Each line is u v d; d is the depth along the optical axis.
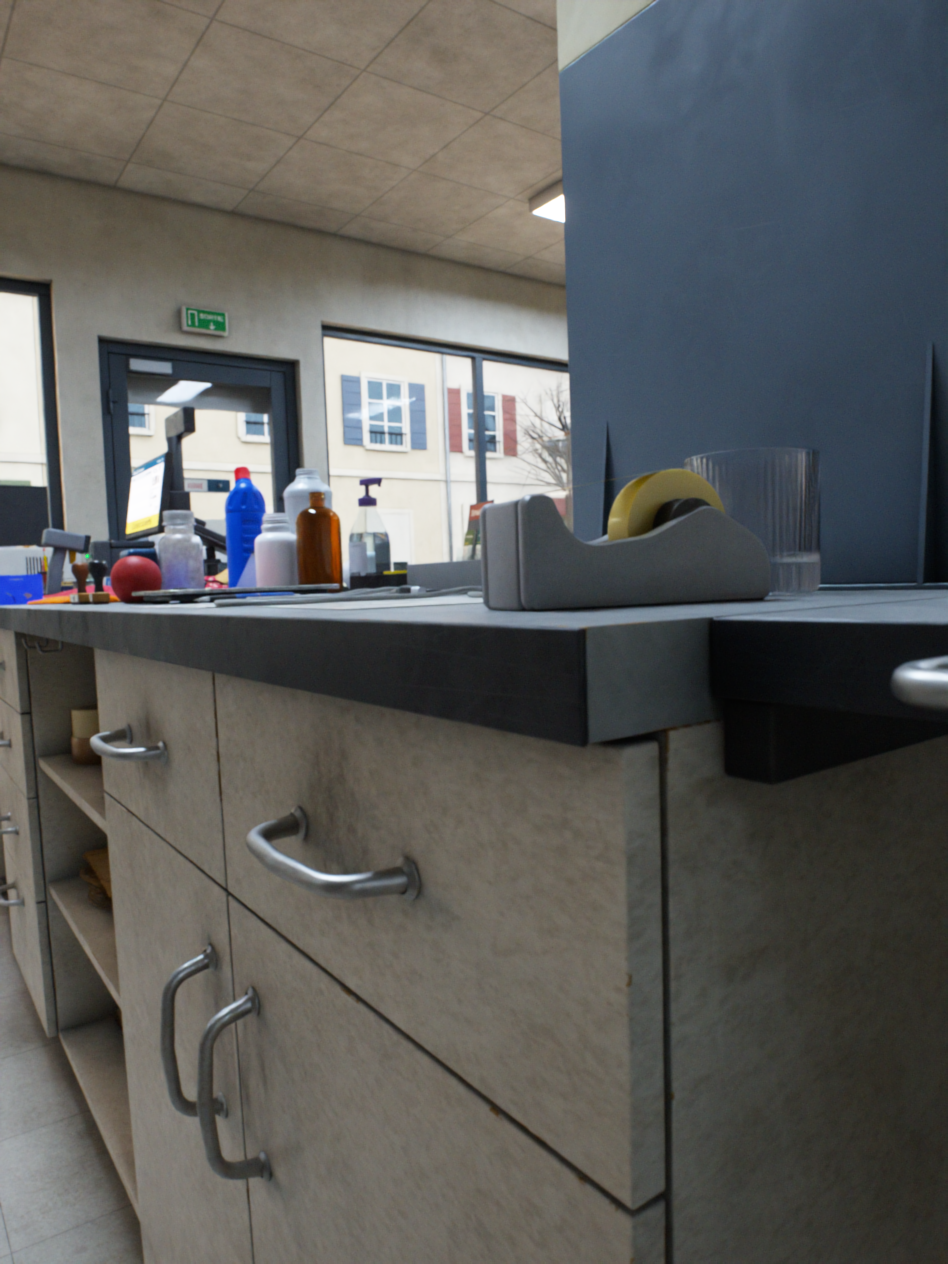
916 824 0.402
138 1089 0.958
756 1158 0.337
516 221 4.751
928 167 0.533
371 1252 0.479
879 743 0.337
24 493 3.631
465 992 0.377
